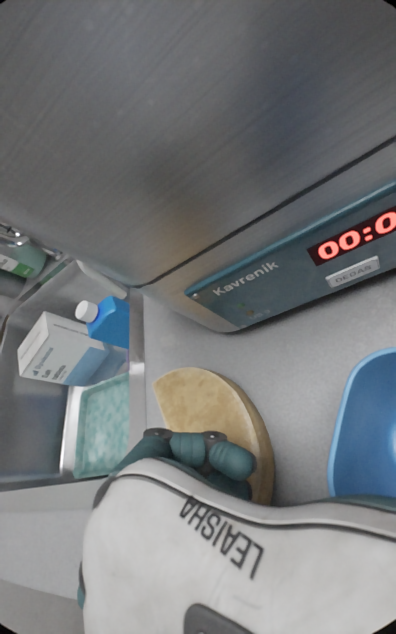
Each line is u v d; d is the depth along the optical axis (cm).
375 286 19.3
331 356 19.5
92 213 11.3
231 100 8.3
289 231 13.5
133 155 9.4
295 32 7.1
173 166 9.9
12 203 10.5
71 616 100.2
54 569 28.8
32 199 10.4
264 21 6.8
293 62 7.6
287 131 9.3
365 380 10.4
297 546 5.3
